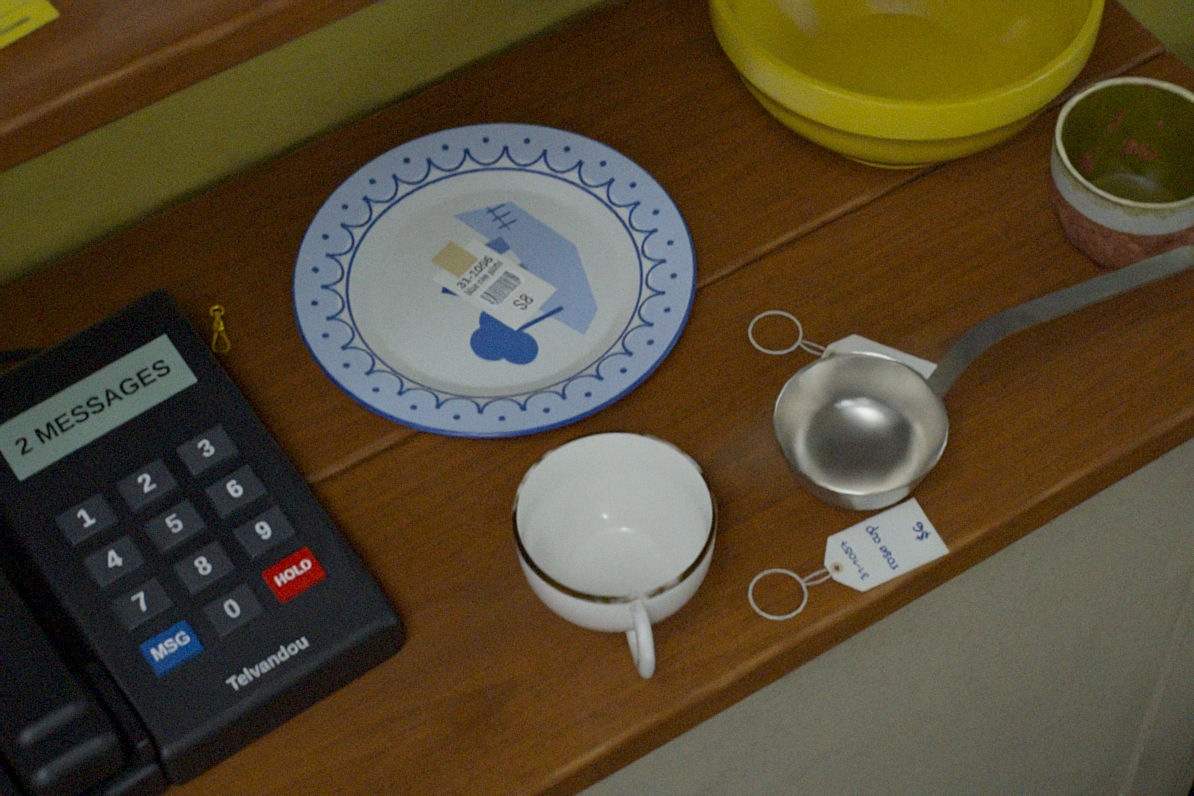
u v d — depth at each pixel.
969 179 1.223
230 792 1.022
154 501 1.057
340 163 1.243
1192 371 1.143
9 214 1.186
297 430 1.139
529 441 1.130
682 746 1.109
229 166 1.252
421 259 1.191
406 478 1.120
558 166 1.216
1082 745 1.466
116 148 1.195
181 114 1.204
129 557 1.039
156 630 1.027
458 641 1.065
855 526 1.093
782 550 1.089
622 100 1.264
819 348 1.159
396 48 1.259
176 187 1.240
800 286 1.183
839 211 1.214
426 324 1.165
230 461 1.070
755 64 1.149
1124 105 1.172
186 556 1.046
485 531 1.100
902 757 1.302
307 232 1.189
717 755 1.157
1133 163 1.194
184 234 1.217
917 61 1.260
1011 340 1.158
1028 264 1.187
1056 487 1.106
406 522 1.105
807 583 1.075
